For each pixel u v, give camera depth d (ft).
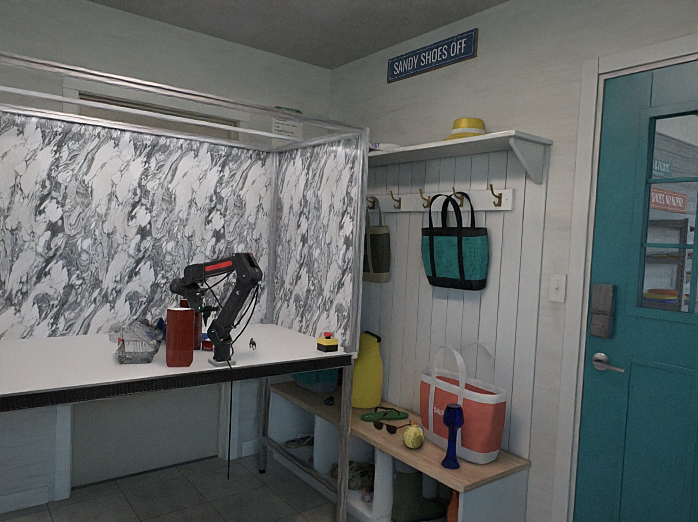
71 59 8.215
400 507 7.655
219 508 8.483
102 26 8.448
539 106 7.210
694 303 5.760
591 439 6.604
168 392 9.771
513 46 7.550
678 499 5.815
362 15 8.349
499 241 7.665
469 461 7.136
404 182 9.270
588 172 6.603
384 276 9.419
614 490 6.372
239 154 9.233
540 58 7.203
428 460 7.105
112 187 8.037
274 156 9.544
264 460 9.800
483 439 6.941
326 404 9.236
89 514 8.126
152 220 8.425
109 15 8.499
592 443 6.593
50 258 7.607
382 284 9.718
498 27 7.758
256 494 8.994
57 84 8.123
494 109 7.804
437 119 8.713
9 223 7.281
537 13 7.245
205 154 8.869
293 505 8.687
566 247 6.880
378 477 7.758
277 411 10.397
